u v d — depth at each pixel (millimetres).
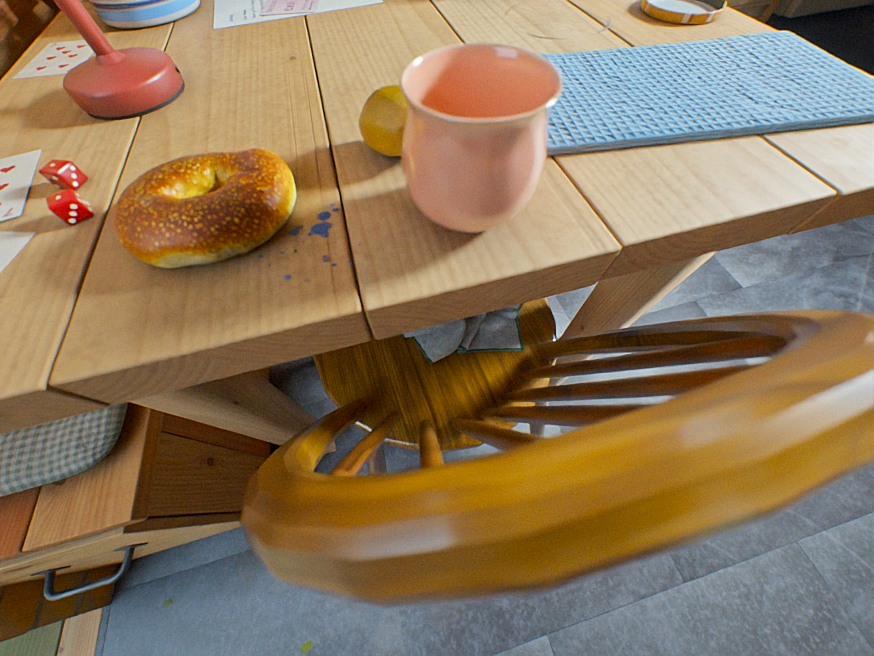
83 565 572
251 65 329
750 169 223
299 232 205
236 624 670
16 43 789
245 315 174
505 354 484
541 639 645
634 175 224
